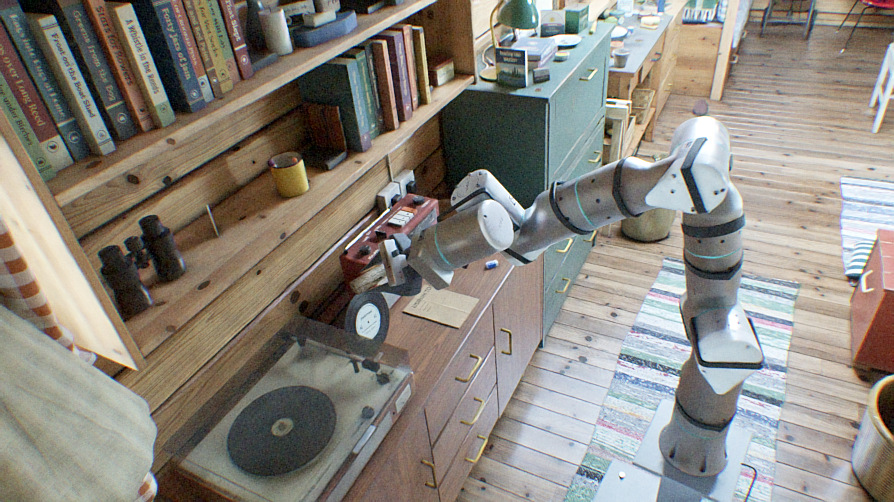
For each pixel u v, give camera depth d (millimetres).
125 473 737
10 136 698
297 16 1254
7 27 729
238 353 1434
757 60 4992
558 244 2382
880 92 3896
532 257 1223
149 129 913
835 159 3584
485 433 1925
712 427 1274
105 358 1114
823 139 3797
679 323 2562
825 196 3271
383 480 1309
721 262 1113
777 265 2830
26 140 765
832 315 2537
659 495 1519
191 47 943
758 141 3843
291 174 1246
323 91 1370
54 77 789
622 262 2941
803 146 3743
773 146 3774
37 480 643
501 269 1777
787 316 2546
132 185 1088
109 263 939
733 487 1336
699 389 1235
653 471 1384
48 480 653
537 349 2512
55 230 771
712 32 4193
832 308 2571
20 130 756
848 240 2934
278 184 1262
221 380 1401
